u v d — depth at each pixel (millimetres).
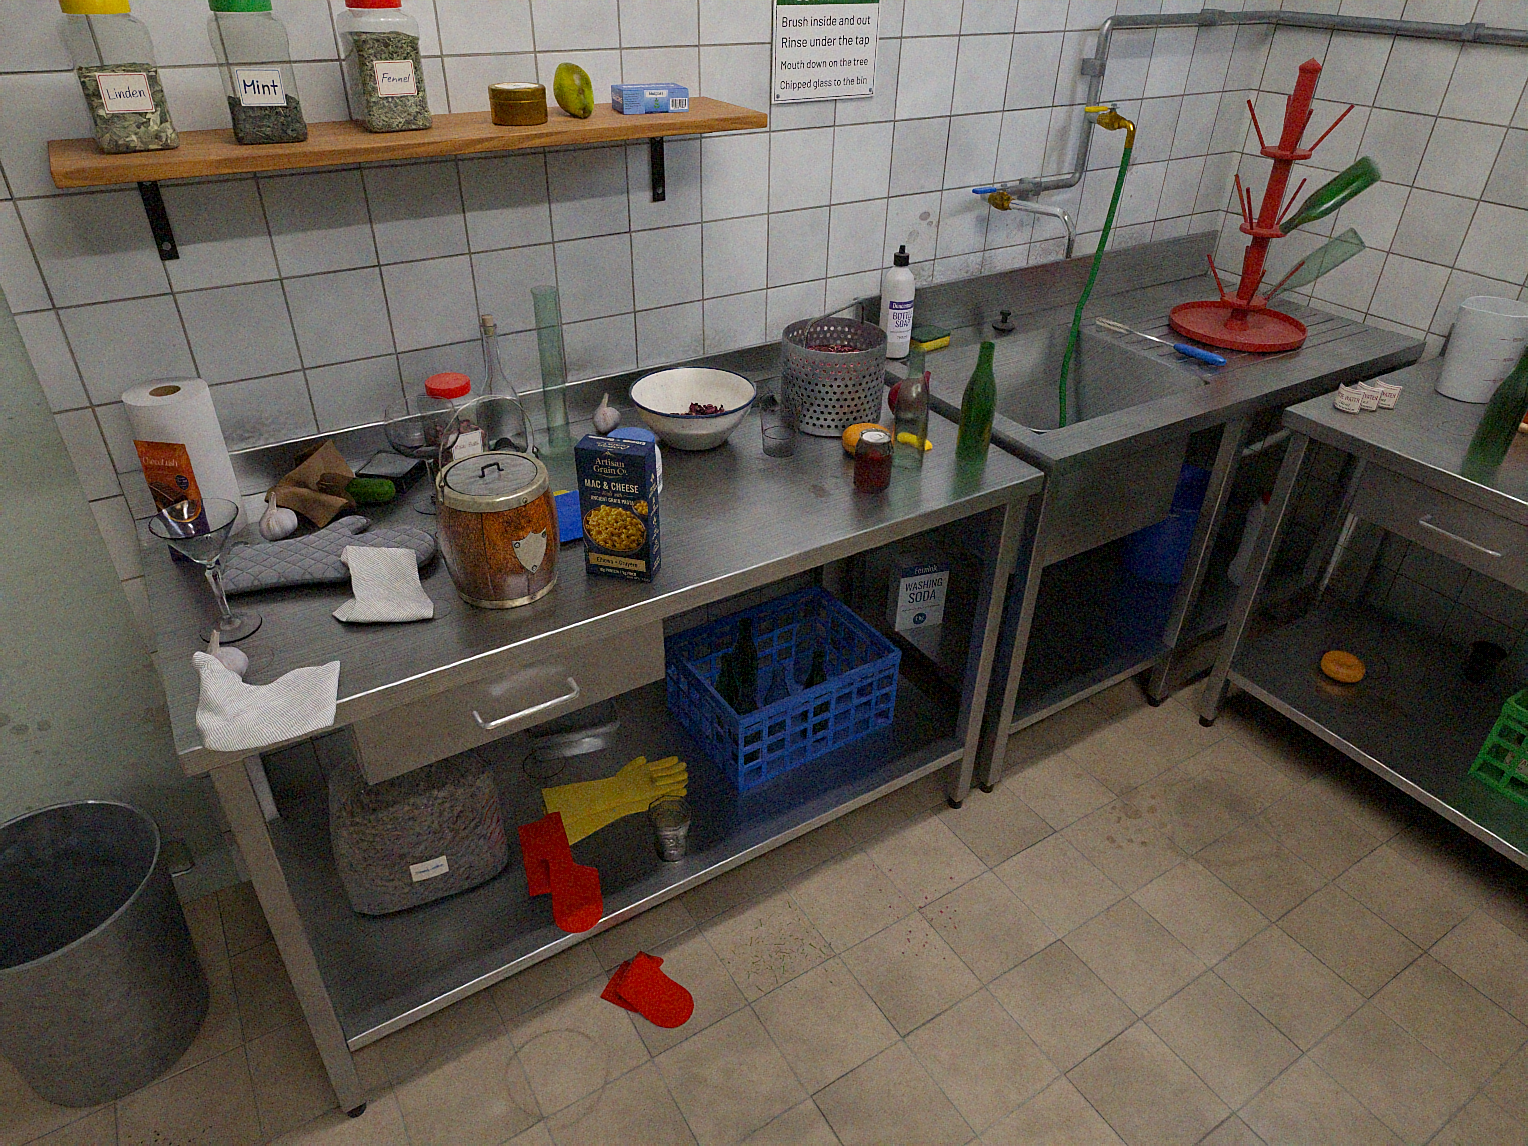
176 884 1953
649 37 1666
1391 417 2011
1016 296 2404
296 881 1796
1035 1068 1731
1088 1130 1643
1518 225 2127
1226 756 2400
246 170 1264
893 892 2042
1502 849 1935
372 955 1668
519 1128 1628
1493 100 2104
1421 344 2330
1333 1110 1679
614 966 1884
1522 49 2038
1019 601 1987
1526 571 1753
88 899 1767
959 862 2111
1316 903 2039
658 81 1709
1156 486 2168
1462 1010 1841
